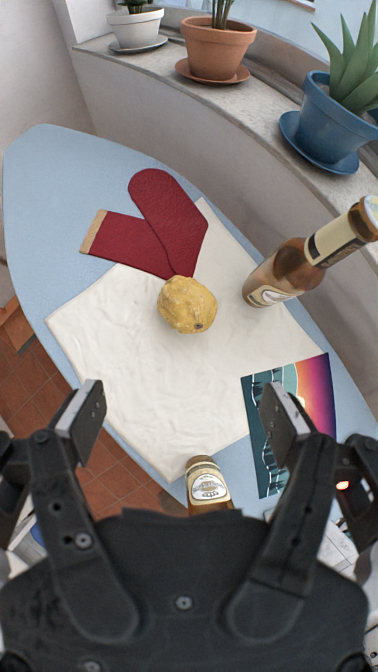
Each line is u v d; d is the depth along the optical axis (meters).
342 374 0.313
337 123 0.142
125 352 0.298
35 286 0.298
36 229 0.305
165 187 0.318
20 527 0.896
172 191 0.318
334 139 0.165
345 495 0.058
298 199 0.273
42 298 0.298
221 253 0.316
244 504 0.289
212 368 0.303
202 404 0.298
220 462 0.293
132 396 0.294
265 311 0.313
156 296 0.306
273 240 0.395
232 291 0.313
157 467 0.287
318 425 0.304
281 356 0.309
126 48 0.217
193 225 0.310
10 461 0.053
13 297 1.071
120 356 0.297
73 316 0.298
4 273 0.896
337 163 0.215
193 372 0.301
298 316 0.316
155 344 0.301
